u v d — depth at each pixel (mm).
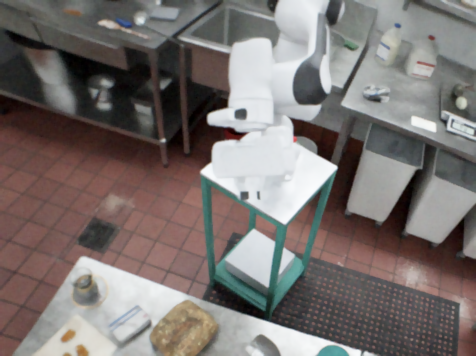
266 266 1966
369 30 2134
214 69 1934
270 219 1380
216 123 665
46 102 2057
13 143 2102
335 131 2849
